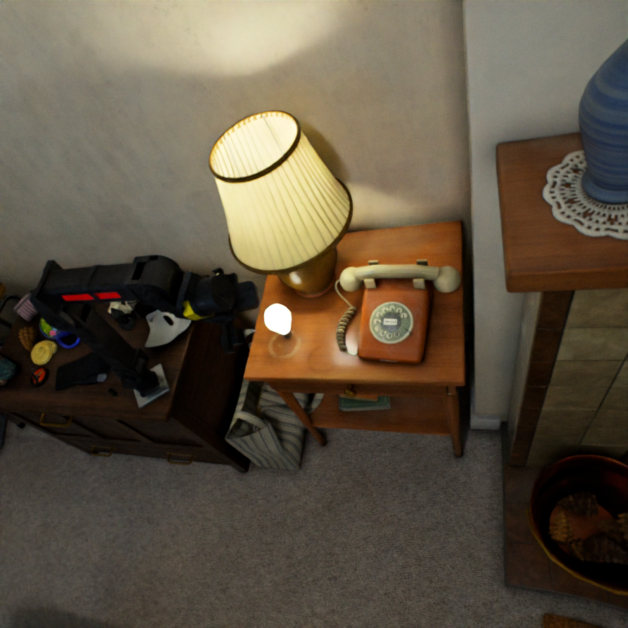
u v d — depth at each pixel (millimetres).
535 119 565
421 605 1243
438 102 884
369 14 770
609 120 415
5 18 893
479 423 1379
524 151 578
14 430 2142
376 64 844
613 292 611
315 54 849
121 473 1809
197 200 1243
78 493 1834
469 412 1458
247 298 827
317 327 1092
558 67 508
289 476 1561
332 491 1485
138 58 919
